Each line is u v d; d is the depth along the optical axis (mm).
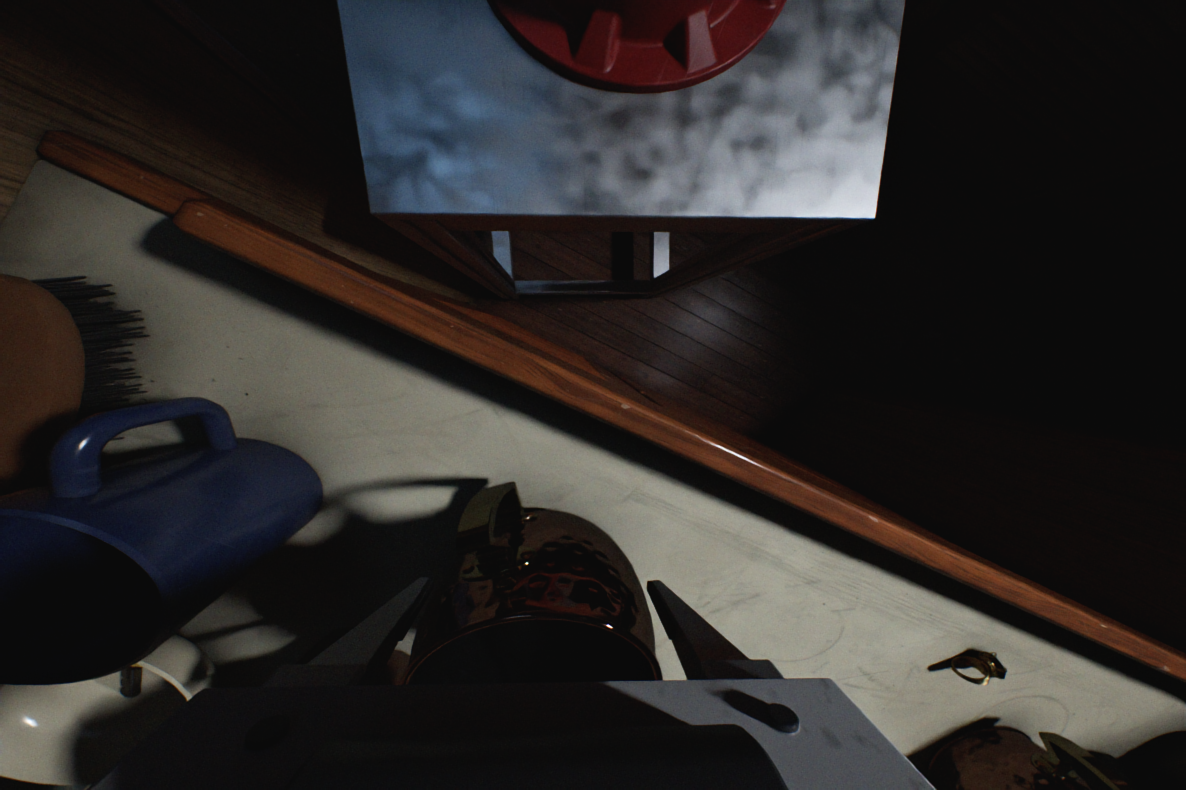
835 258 1054
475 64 268
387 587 225
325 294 154
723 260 512
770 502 234
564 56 263
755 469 188
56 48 146
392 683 204
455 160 281
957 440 729
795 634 261
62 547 156
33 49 142
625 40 263
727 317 1068
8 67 140
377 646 108
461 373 198
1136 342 1202
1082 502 536
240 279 179
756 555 242
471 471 212
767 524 238
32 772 196
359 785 52
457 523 219
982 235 1075
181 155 206
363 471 207
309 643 229
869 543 248
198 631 221
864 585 256
